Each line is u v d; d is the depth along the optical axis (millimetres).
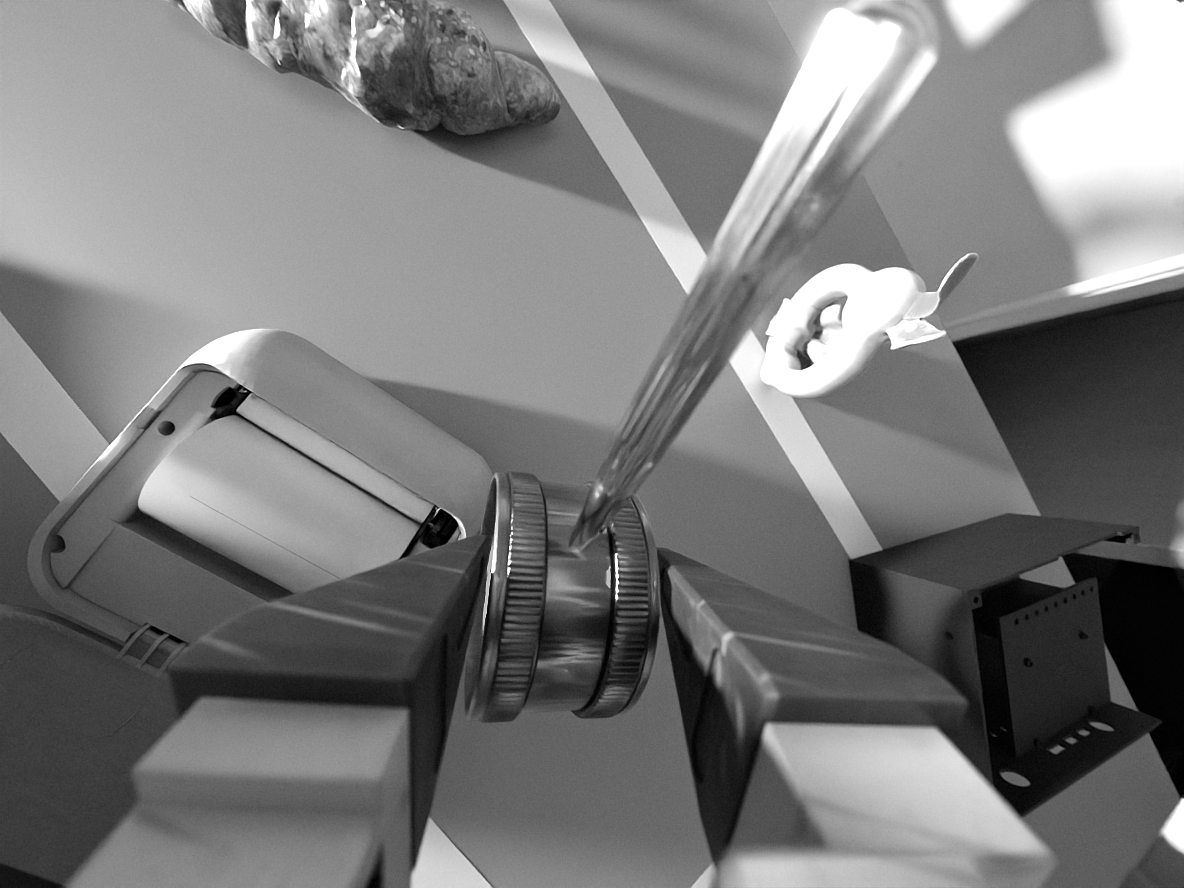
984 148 431
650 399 59
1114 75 342
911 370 291
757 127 262
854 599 266
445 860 190
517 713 89
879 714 51
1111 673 346
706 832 63
